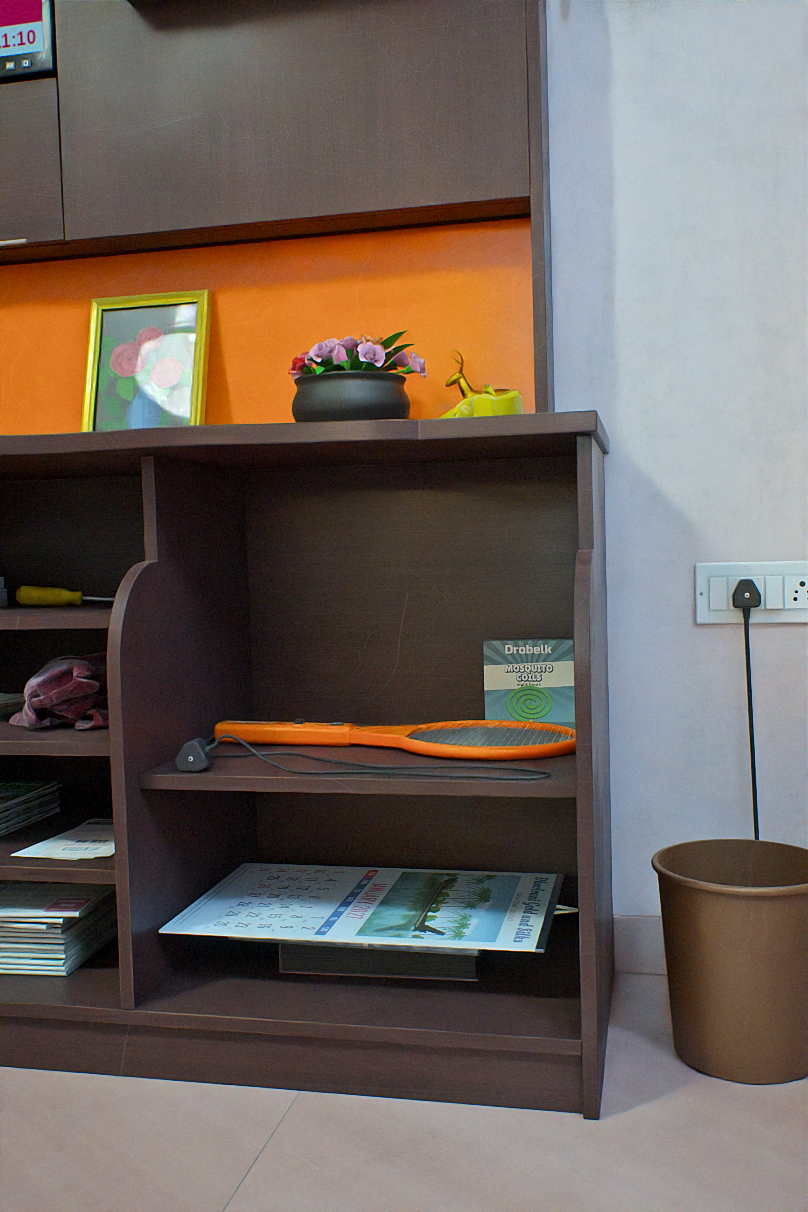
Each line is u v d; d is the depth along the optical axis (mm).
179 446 1325
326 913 1447
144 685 1389
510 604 1663
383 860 1729
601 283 1615
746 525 1592
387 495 1694
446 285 1650
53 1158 1189
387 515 1695
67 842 1511
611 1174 1129
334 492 1711
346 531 1711
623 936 1651
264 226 1625
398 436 1321
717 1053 1317
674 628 1621
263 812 1767
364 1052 1301
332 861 1747
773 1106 1255
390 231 1663
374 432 1318
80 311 1778
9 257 1753
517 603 1661
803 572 1570
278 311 1707
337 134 1570
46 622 1427
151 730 1406
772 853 1457
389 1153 1180
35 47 1657
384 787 1301
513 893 1508
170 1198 1109
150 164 1633
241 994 1388
